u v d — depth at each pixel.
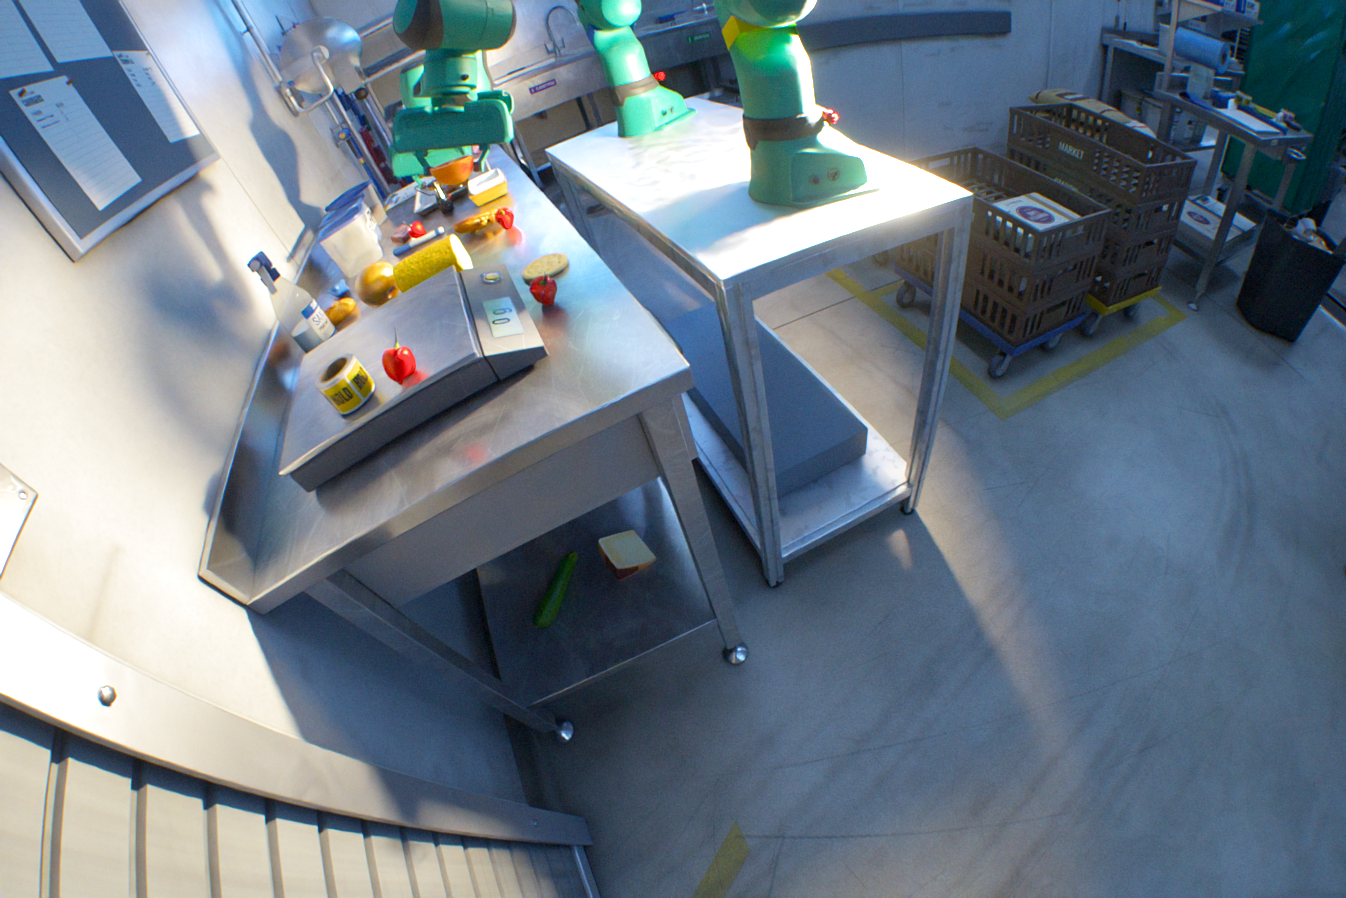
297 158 1.310
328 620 0.758
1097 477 1.249
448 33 0.499
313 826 0.460
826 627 1.283
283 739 0.456
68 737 0.243
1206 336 1.354
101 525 0.387
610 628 1.141
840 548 1.385
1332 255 0.796
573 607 1.194
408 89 0.858
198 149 0.691
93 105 0.384
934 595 1.241
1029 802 0.917
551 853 0.978
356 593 0.672
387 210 1.413
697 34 2.846
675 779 1.187
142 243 0.533
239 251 0.834
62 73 0.305
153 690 0.324
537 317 0.716
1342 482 0.877
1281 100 0.945
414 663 0.968
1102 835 0.814
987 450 1.407
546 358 0.651
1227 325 1.344
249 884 0.342
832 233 0.651
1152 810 0.790
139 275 0.521
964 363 1.603
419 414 0.629
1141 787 0.828
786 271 0.668
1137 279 1.291
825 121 0.634
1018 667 1.080
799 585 1.364
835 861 0.991
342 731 0.666
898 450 1.495
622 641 1.117
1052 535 1.214
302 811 0.457
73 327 0.386
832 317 1.887
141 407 0.491
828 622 1.289
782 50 0.547
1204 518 1.063
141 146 0.510
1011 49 1.677
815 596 1.335
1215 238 1.163
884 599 1.276
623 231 2.729
